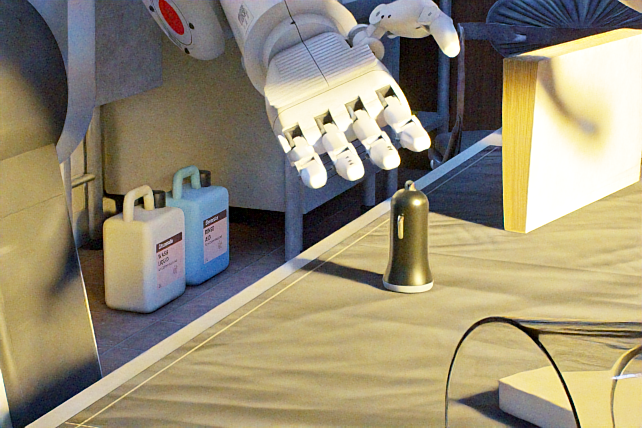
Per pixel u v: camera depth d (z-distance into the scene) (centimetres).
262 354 72.3
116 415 64.8
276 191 391.3
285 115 92.7
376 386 68.3
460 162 114.7
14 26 103.3
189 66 392.8
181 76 394.3
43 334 104.8
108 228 352.0
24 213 104.0
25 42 103.4
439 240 92.4
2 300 100.9
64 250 108.0
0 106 99.7
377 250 90.2
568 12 261.4
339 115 91.7
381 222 96.6
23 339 102.7
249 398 66.8
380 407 65.8
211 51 109.6
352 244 91.5
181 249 363.8
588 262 87.9
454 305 79.9
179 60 393.5
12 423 102.0
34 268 104.5
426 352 72.7
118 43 302.3
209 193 378.1
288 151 91.0
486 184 107.0
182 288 366.4
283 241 417.8
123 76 305.4
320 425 63.8
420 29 92.9
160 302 356.5
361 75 93.2
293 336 74.9
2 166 102.2
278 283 83.6
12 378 101.4
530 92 91.8
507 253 89.7
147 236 349.1
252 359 71.7
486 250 90.3
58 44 106.7
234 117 391.2
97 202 405.6
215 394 67.2
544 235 93.7
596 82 98.7
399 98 91.3
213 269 381.3
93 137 401.2
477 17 487.2
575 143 97.7
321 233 426.2
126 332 342.2
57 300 106.7
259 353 72.5
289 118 92.4
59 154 110.3
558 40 263.3
